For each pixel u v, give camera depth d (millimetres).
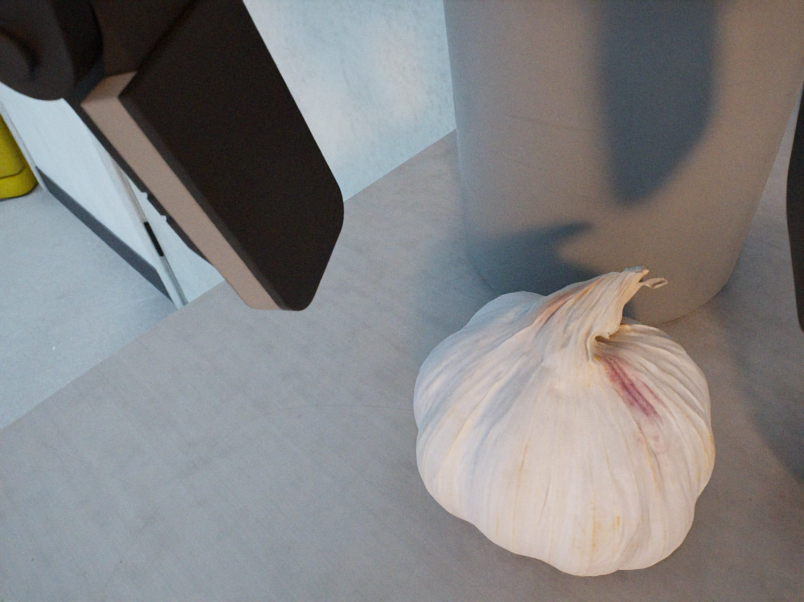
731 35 97
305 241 84
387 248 185
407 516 124
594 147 115
